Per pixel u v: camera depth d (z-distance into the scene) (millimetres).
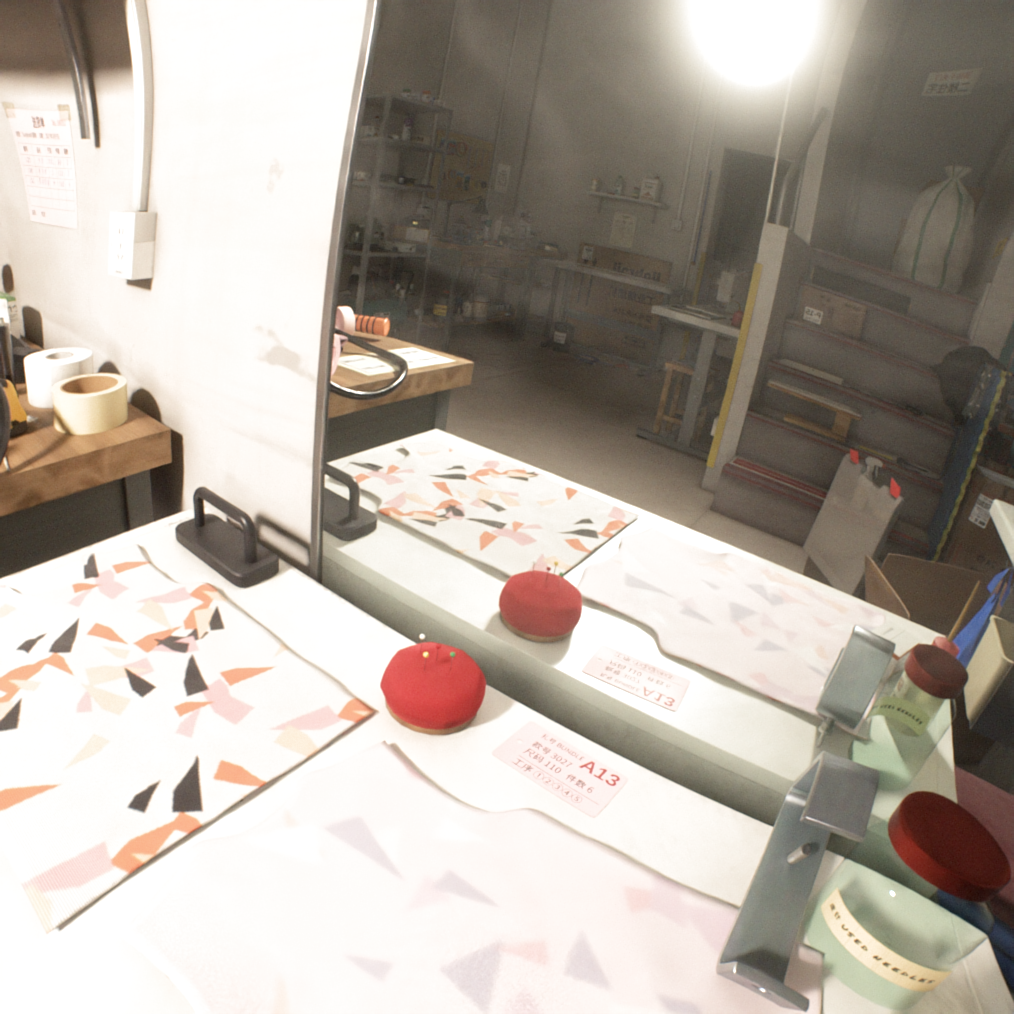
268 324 599
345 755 419
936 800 287
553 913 325
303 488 632
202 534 611
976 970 313
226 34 532
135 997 241
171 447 777
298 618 548
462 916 314
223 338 649
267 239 570
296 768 398
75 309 893
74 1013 236
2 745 336
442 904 319
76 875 279
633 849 379
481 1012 259
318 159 508
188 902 280
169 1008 239
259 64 517
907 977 268
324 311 537
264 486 671
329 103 484
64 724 366
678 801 422
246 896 294
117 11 623
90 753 352
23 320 1079
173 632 488
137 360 784
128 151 689
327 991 257
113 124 695
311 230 534
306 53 482
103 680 414
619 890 344
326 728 433
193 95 585
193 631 496
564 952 299
